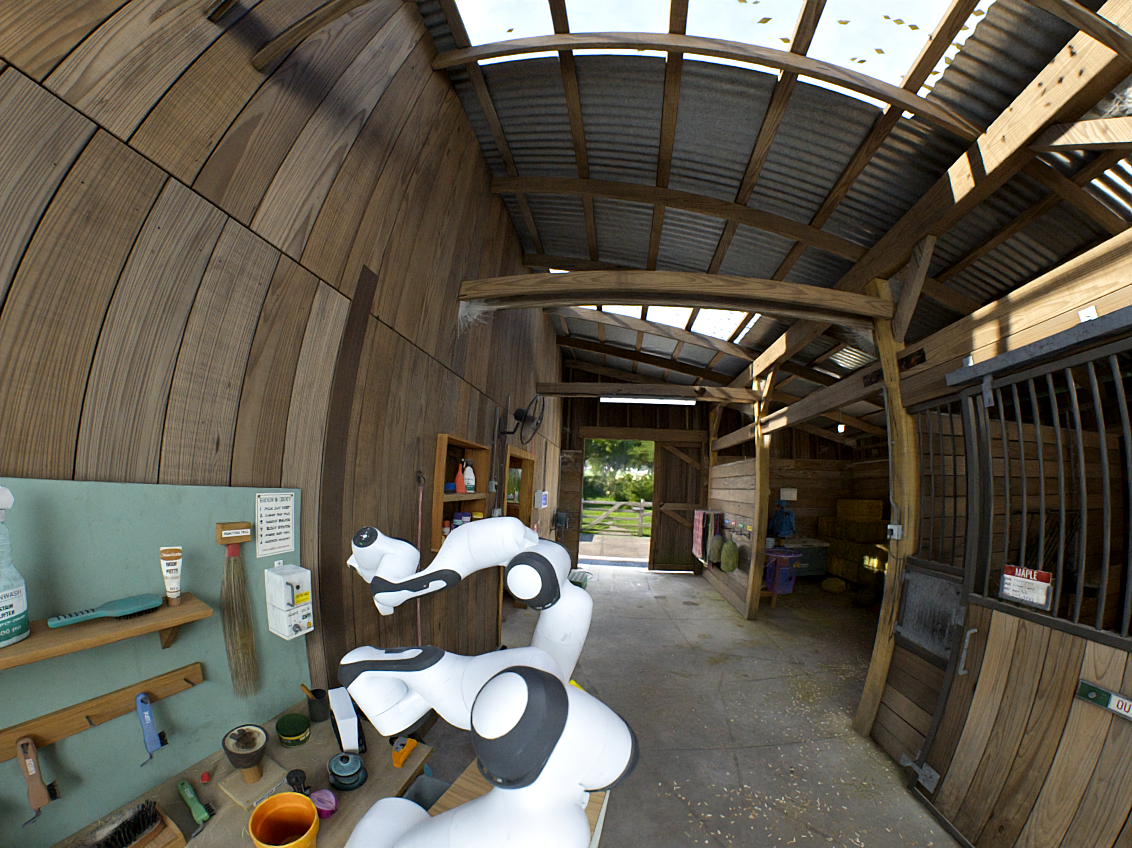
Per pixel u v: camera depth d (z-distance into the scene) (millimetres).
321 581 1022
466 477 2465
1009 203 698
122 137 242
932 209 913
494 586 2968
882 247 1377
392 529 1492
